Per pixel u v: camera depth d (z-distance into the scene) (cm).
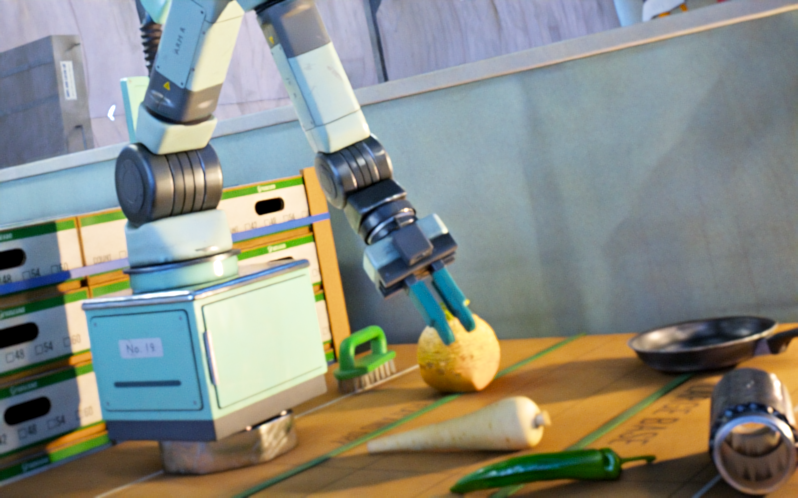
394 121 226.1
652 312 189.4
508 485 113.4
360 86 1007.3
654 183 189.3
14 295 173.7
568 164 200.3
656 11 208.9
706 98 183.2
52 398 173.1
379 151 133.3
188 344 140.7
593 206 197.0
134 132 167.2
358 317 232.4
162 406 143.3
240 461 143.9
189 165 152.2
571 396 149.6
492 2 1190.0
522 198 206.6
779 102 175.1
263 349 148.1
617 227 193.9
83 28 795.5
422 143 221.6
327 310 222.3
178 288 146.4
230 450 144.1
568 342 186.3
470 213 214.2
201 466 143.9
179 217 151.7
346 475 132.0
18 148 601.0
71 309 179.6
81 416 176.0
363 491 124.2
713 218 182.4
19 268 174.7
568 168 200.3
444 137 218.1
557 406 145.8
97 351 150.6
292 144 244.4
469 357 161.6
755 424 119.8
